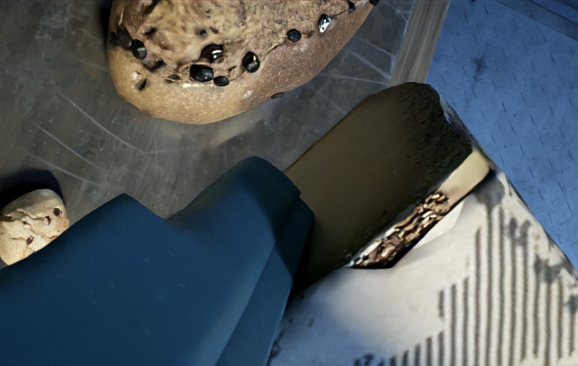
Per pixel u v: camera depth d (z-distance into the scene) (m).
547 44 1.419
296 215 0.058
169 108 0.370
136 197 0.403
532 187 1.390
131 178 0.404
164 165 0.411
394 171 0.056
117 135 0.407
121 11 0.361
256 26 0.357
